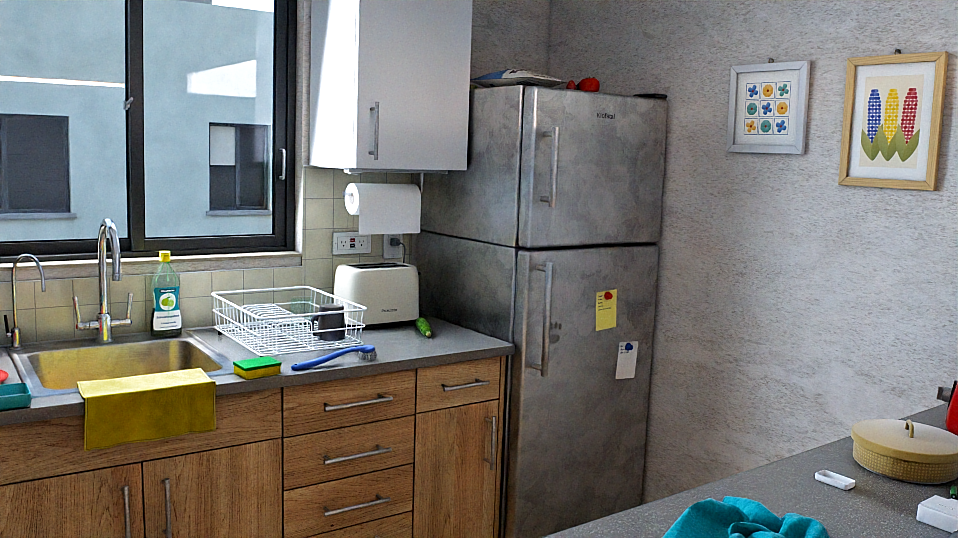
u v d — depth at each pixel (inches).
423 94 96.90
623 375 105.77
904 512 51.94
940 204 77.68
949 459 56.09
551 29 123.09
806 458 61.42
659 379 108.86
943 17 76.37
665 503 52.60
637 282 105.00
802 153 89.26
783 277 92.57
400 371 88.89
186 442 75.94
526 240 93.68
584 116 95.94
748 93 94.57
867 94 82.68
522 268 94.47
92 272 90.26
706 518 48.97
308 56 101.79
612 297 102.66
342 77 94.58
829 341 88.19
